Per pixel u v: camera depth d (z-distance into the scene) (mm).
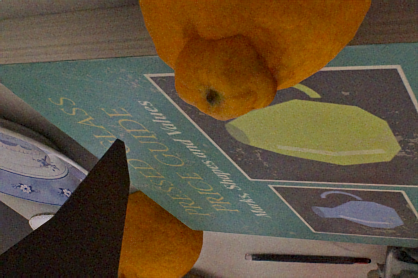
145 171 425
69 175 523
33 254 85
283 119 319
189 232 515
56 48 326
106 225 103
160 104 336
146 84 321
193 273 762
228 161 379
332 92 287
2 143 514
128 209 516
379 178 352
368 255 560
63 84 342
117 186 116
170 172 416
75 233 95
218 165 388
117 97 341
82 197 106
